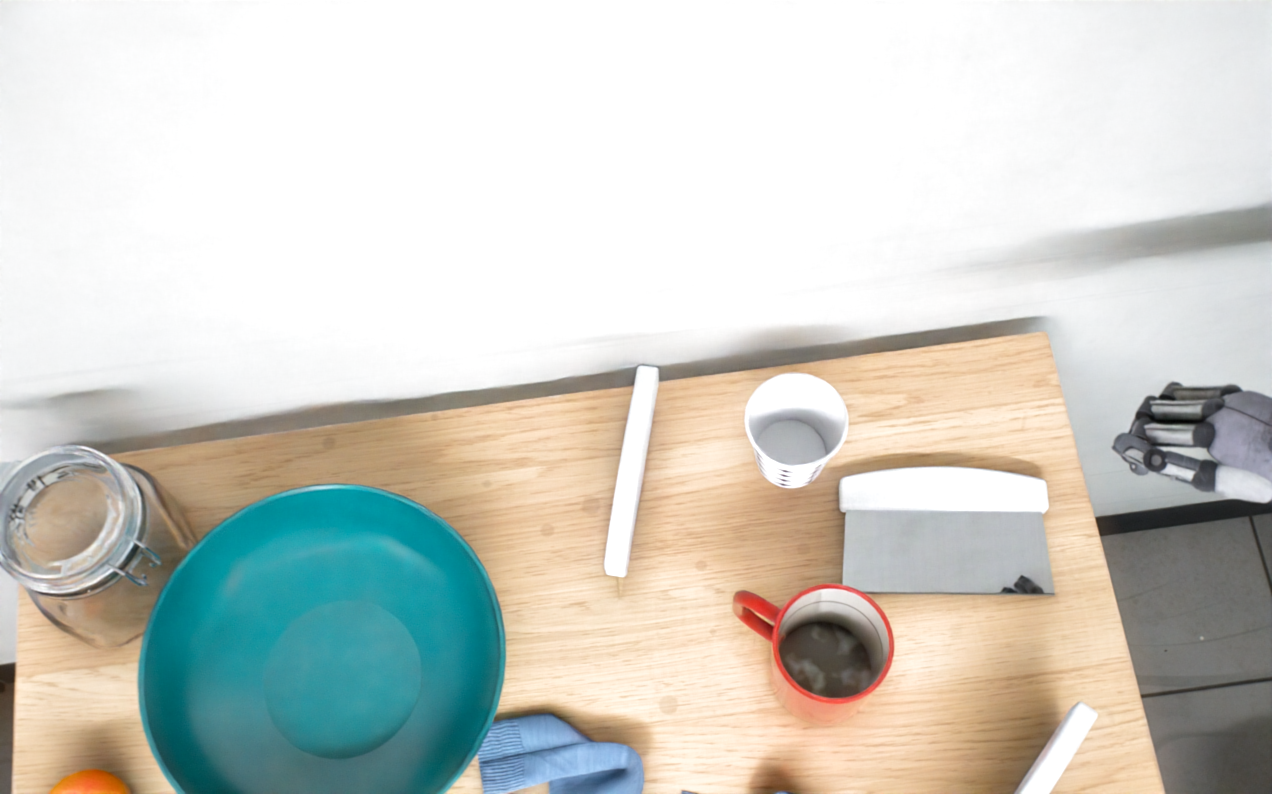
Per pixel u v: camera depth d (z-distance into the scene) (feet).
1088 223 3.496
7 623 5.333
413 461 3.802
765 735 3.518
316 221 3.037
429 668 3.569
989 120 3.011
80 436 3.886
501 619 3.389
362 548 3.638
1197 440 2.822
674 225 3.247
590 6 2.506
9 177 2.751
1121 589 6.077
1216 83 2.992
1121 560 6.121
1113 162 3.239
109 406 3.737
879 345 4.010
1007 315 3.934
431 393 3.921
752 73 2.749
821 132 2.970
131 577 3.337
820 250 3.447
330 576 3.645
